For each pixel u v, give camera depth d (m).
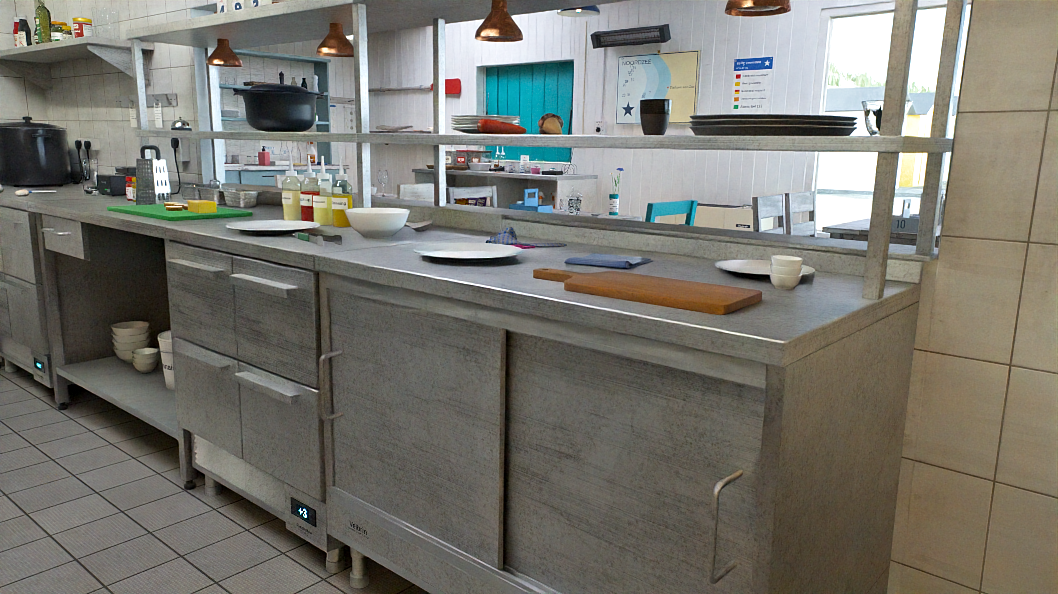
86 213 2.811
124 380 3.142
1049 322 1.520
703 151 5.978
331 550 2.071
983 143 1.551
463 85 7.588
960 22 1.582
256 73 7.665
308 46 8.071
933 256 1.636
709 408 1.268
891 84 1.380
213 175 3.695
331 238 2.095
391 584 2.083
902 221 3.931
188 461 2.602
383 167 8.572
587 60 6.580
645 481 1.373
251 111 2.908
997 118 1.531
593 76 6.561
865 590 1.635
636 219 4.568
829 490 1.368
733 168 5.835
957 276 1.612
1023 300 1.543
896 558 1.773
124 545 2.270
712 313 1.295
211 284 2.263
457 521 1.696
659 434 1.340
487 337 1.557
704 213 5.712
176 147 3.710
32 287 3.308
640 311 1.307
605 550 1.456
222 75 7.412
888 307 1.483
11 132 3.924
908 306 1.591
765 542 1.200
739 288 1.437
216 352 2.311
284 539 2.309
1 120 4.720
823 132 1.597
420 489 1.768
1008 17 1.499
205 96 3.642
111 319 3.517
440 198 2.677
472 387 1.606
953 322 1.629
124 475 2.732
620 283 1.467
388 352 1.780
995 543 1.636
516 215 2.382
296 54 7.980
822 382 1.265
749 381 1.182
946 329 1.639
